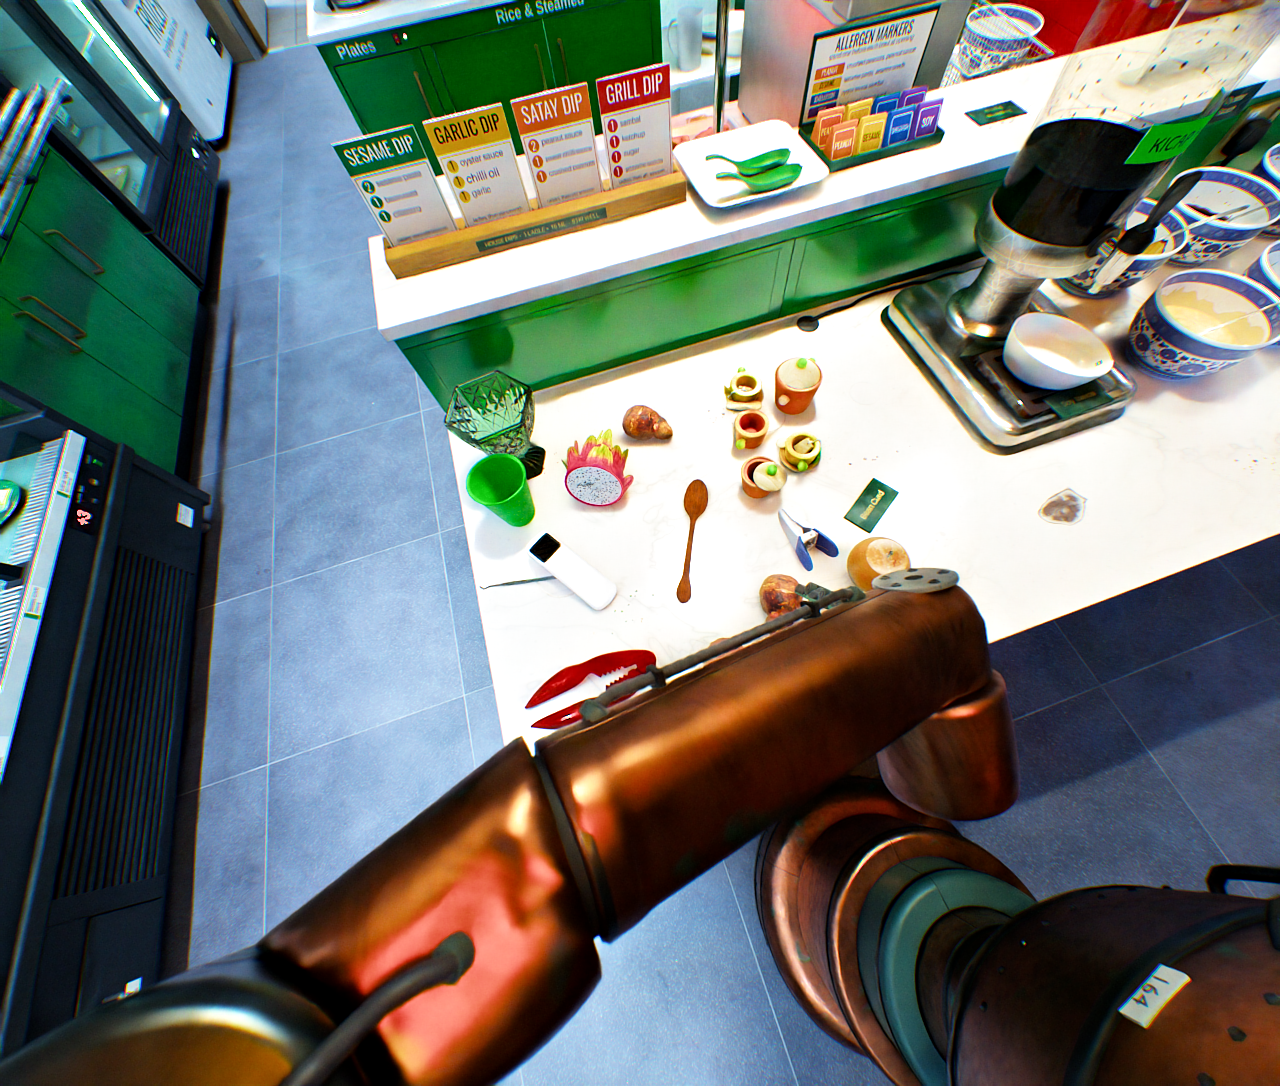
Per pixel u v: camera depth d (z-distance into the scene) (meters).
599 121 2.030
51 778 1.032
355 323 2.171
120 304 1.740
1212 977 0.281
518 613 0.671
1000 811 0.259
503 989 0.130
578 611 0.667
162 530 1.494
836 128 0.700
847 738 0.210
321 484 1.798
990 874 0.719
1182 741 1.270
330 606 1.583
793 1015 1.085
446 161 0.608
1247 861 1.155
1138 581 0.638
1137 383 0.776
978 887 0.693
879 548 0.609
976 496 0.706
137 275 1.858
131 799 1.184
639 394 0.828
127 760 1.197
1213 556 0.647
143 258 1.915
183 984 0.110
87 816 1.090
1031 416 0.717
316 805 1.329
